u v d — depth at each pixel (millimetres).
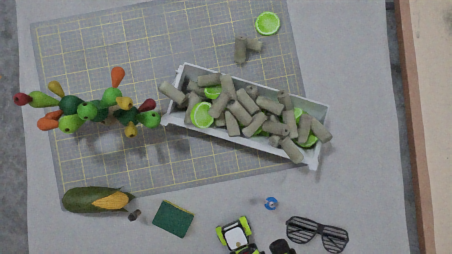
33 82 919
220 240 858
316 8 926
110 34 921
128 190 904
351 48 921
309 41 923
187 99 857
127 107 699
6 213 1679
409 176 1685
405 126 1694
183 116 864
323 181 908
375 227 901
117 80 722
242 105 839
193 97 829
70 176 906
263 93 880
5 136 1694
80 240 902
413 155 942
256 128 835
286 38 920
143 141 909
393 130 908
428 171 929
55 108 913
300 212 905
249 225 868
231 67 917
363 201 905
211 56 918
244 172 906
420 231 938
